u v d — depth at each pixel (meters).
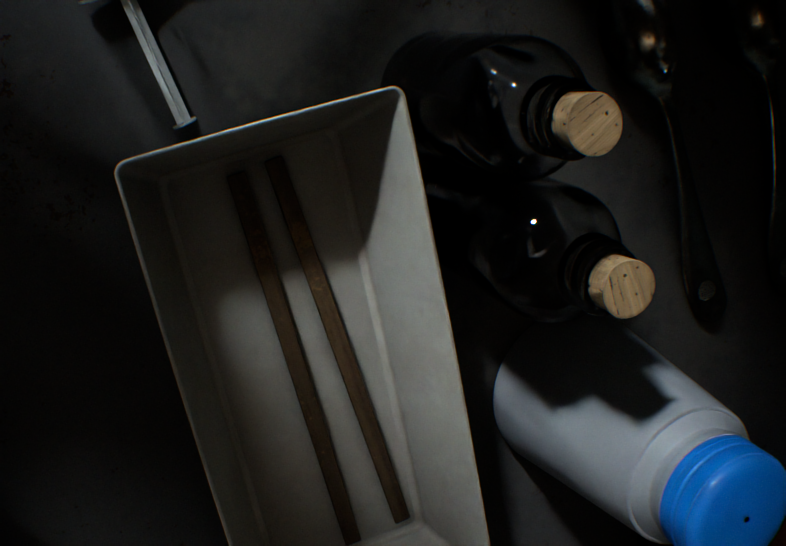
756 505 0.260
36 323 0.301
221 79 0.291
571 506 0.380
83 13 0.274
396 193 0.292
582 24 0.314
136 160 0.258
